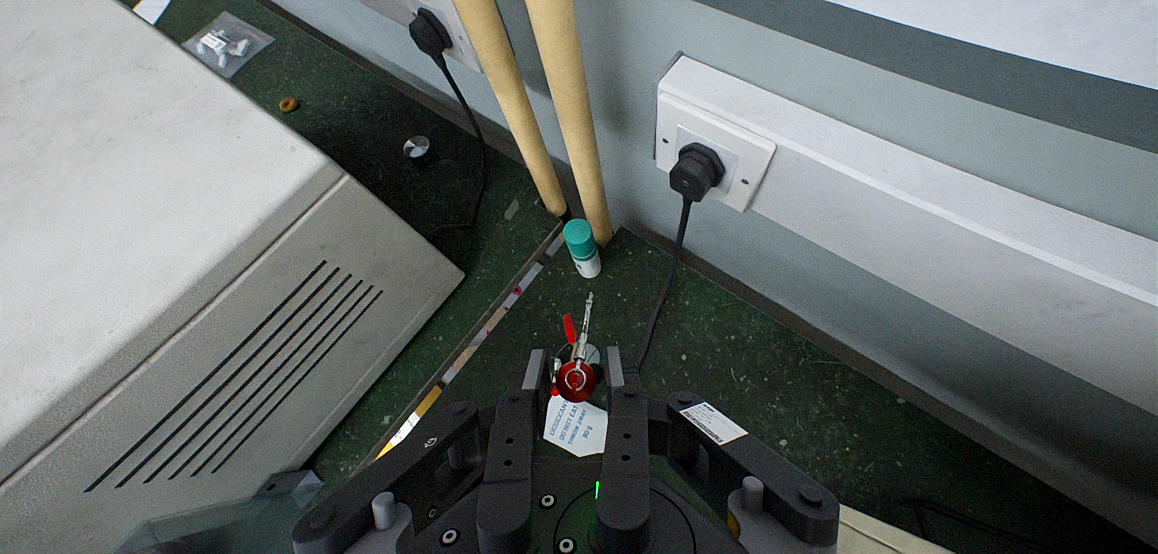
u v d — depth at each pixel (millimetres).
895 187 235
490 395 474
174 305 262
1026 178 221
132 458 297
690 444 139
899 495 391
